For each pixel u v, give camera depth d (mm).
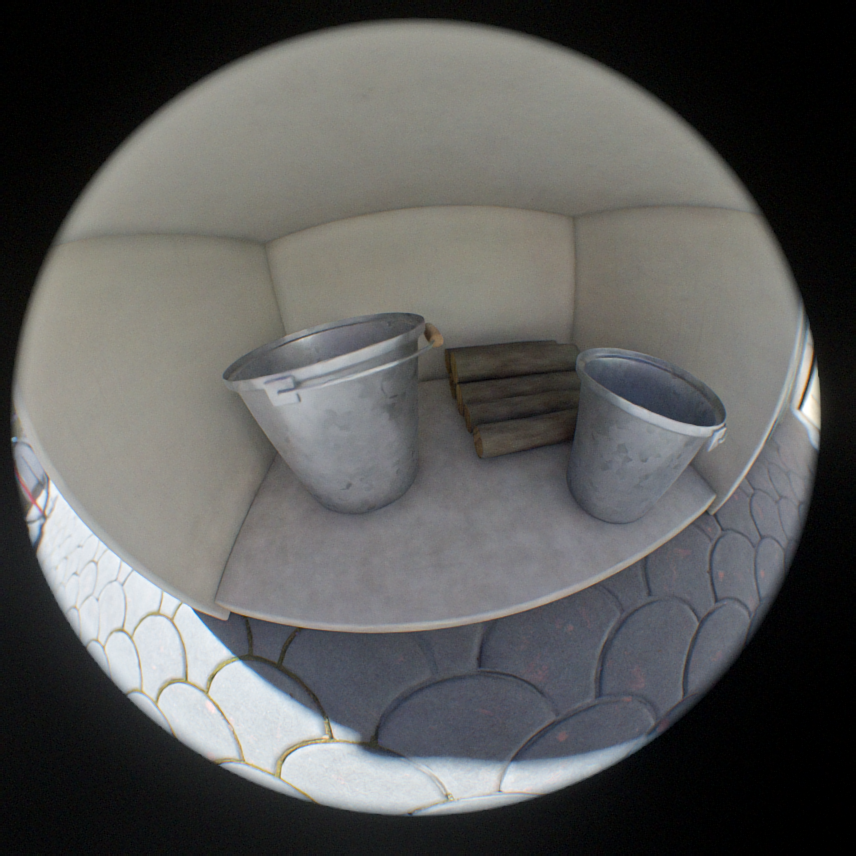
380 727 116
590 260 479
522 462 402
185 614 202
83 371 85
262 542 310
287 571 269
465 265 564
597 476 251
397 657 202
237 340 400
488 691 148
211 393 323
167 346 222
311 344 417
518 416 462
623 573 225
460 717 122
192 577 194
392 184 308
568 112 68
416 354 237
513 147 170
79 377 80
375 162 216
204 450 292
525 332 675
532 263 558
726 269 115
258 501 388
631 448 193
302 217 379
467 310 634
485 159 217
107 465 115
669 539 230
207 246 270
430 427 531
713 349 203
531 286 597
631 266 349
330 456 266
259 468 438
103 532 87
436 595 236
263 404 220
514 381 515
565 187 271
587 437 260
